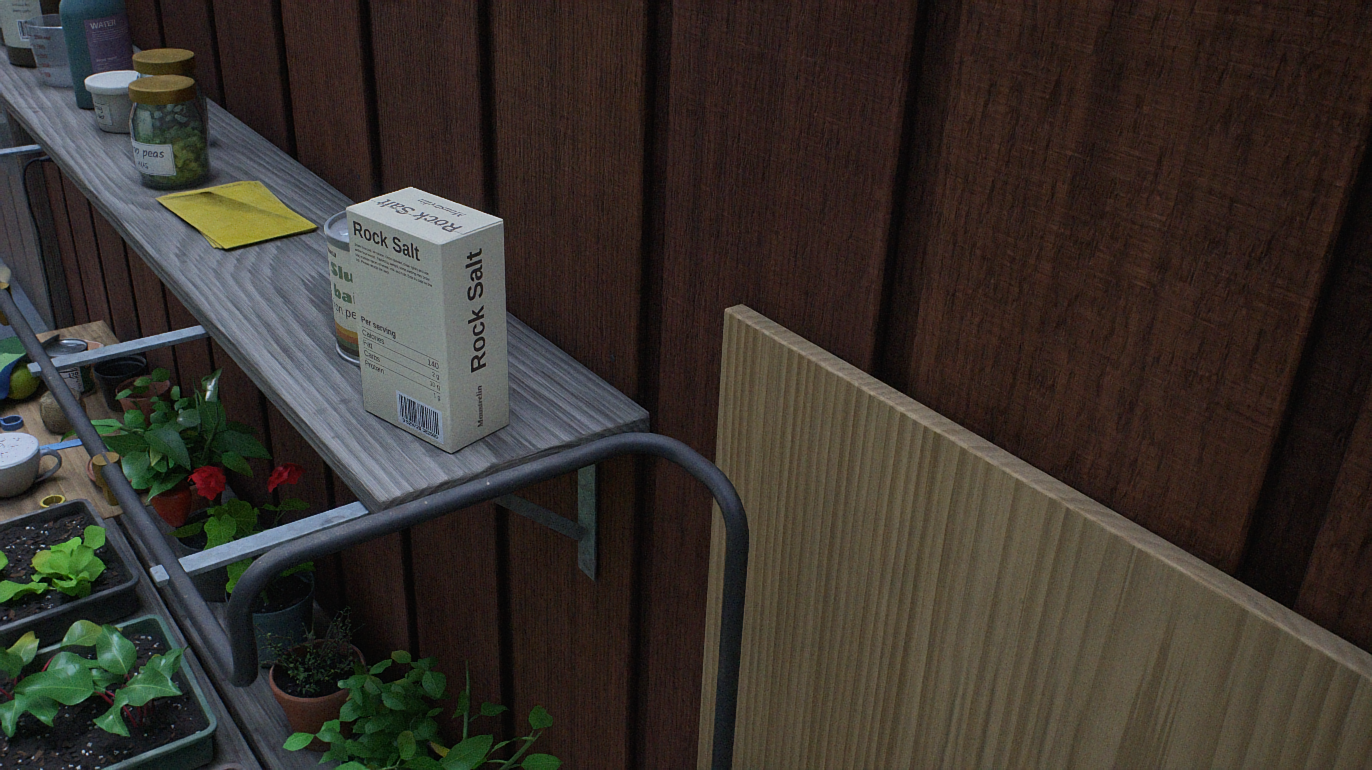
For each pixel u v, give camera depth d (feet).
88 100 4.864
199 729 4.478
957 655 2.204
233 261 3.621
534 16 2.914
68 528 5.554
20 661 4.528
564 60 2.857
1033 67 1.828
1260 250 1.617
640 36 2.595
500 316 2.704
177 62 4.316
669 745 3.293
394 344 2.713
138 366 6.826
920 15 1.994
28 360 6.860
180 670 4.747
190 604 2.346
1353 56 1.463
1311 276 1.571
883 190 2.135
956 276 2.055
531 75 2.994
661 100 2.647
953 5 1.961
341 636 4.660
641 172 2.726
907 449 2.173
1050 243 1.884
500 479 2.280
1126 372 1.832
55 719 4.510
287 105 4.452
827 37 2.150
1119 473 1.889
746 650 2.764
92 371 6.902
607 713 3.552
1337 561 1.641
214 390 4.924
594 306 3.030
